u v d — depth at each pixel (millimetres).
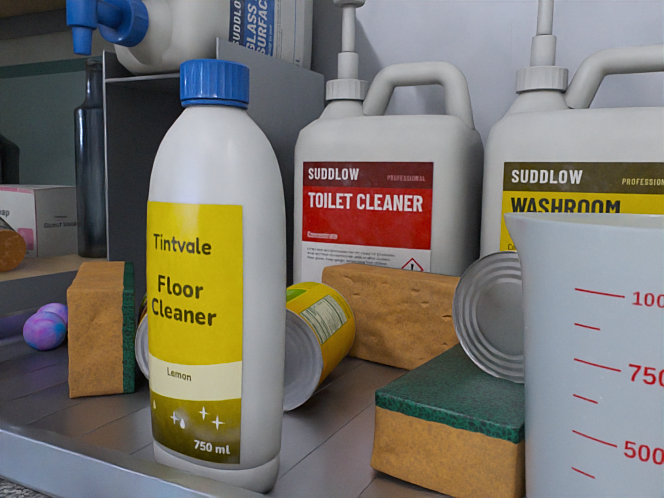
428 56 739
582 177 490
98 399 432
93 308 427
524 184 511
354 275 535
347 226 589
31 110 1075
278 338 293
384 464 325
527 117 518
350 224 588
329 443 366
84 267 521
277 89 663
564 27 667
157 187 296
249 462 290
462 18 717
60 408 412
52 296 697
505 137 521
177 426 297
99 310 429
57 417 398
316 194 602
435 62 595
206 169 277
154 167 301
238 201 275
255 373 285
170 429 301
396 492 310
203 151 279
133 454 347
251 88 619
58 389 450
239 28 611
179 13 568
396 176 562
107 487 283
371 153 572
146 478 271
